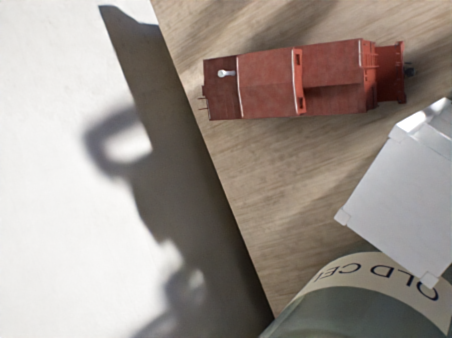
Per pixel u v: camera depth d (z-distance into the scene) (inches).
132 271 11.45
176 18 11.25
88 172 11.33
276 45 9.98
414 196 4.67
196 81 11.32
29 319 8.94
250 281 15.20
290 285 11.10
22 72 10.66
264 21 10.01
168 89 14.96
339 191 9.91
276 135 10.45
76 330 9.69
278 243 11.03
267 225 11.09
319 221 10.32
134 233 11.90
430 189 4.57
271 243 11.14
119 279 11.05
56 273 9.76
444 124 6.31
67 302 9.75
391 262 7.98
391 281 7.31
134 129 13.12
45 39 11.51
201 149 15.36
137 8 14.99
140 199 12.45
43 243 9.75
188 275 12.99
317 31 9.42
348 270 7.89
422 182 4.60
